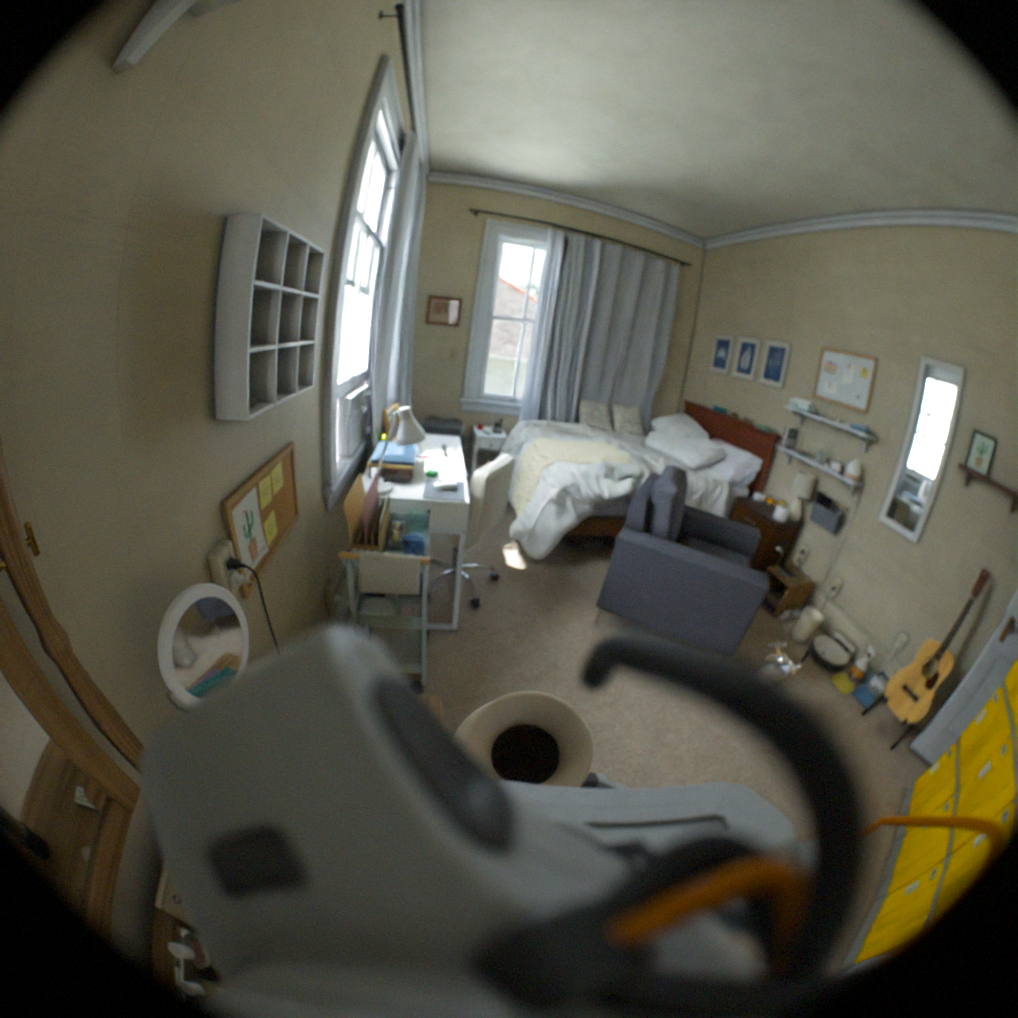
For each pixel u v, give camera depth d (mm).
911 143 605
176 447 483
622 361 3990
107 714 186
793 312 2555
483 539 2933
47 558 190
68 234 149
